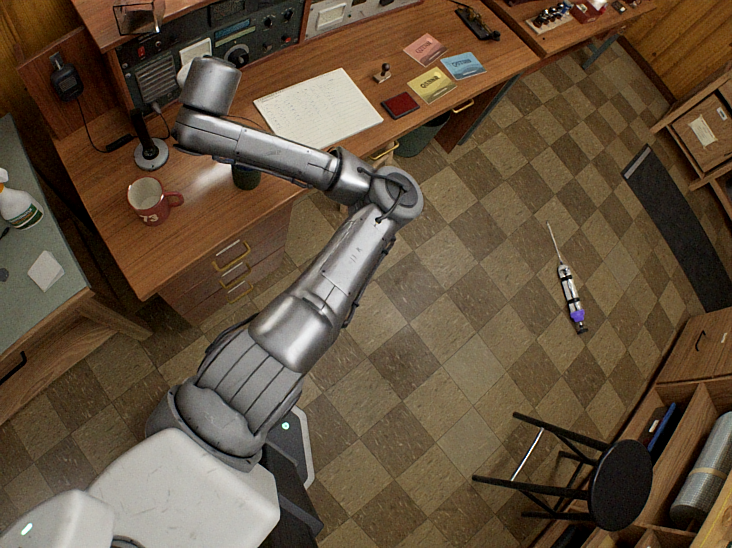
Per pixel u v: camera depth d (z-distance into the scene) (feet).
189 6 2.245
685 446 4.602
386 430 5.257
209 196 2.991
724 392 4.651
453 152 6.631
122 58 2.293
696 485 3.708
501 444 5.546
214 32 2.682
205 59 1.635
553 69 7.968
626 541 4.224
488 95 5.177
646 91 8.892
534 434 5.697
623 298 6.749
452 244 6.172
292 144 1.989
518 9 4.372
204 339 5.043
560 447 5.737
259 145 1.923
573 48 7.332
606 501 3.464
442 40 3.981
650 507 4.233
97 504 0.692
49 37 2.473
